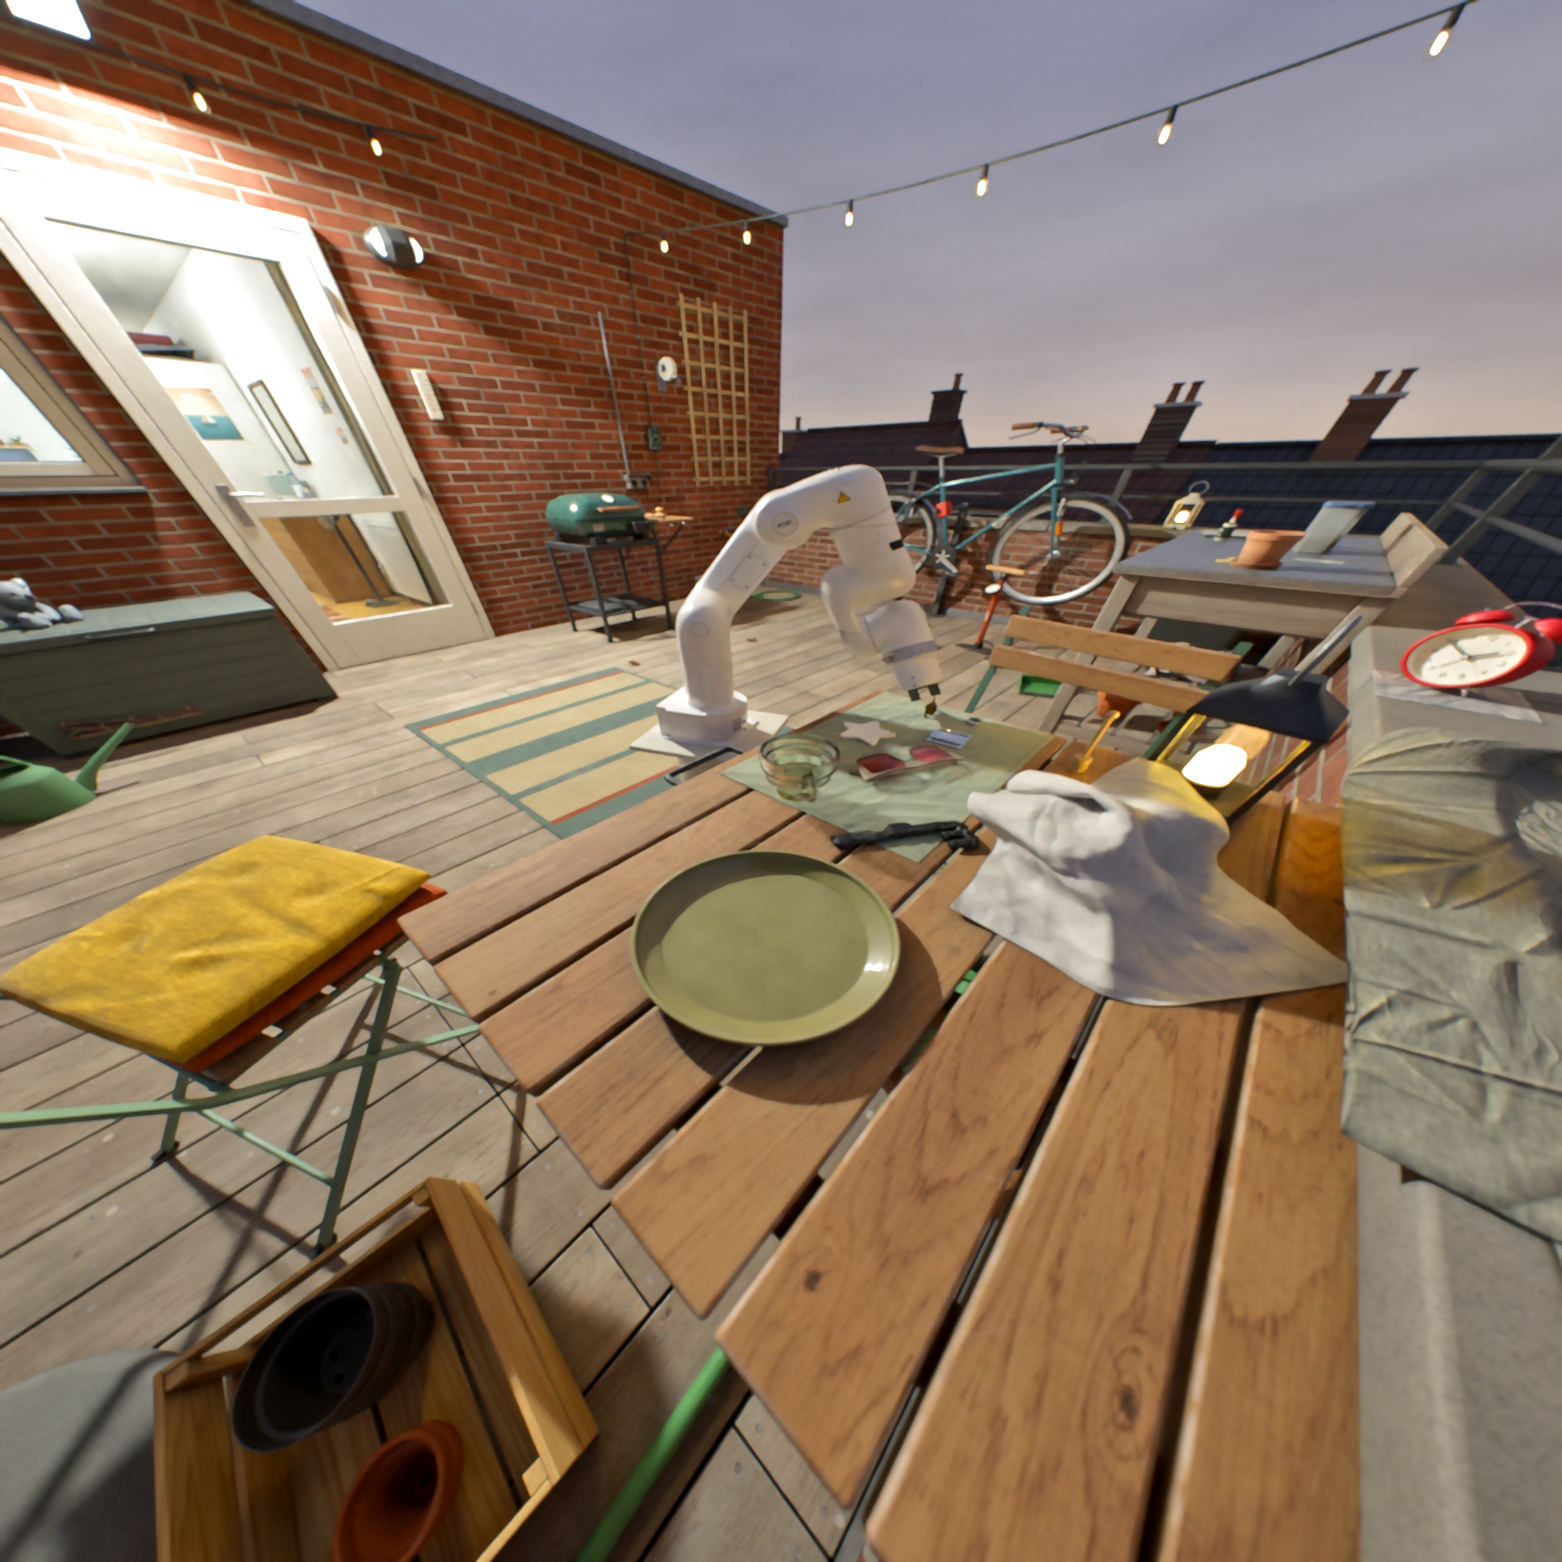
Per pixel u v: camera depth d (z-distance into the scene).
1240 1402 0.203
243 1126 0.843
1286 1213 0.254
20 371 1.716
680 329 3.085
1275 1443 0.194
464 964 0.387
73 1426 0.548
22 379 1.726
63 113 1.534
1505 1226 0.224
